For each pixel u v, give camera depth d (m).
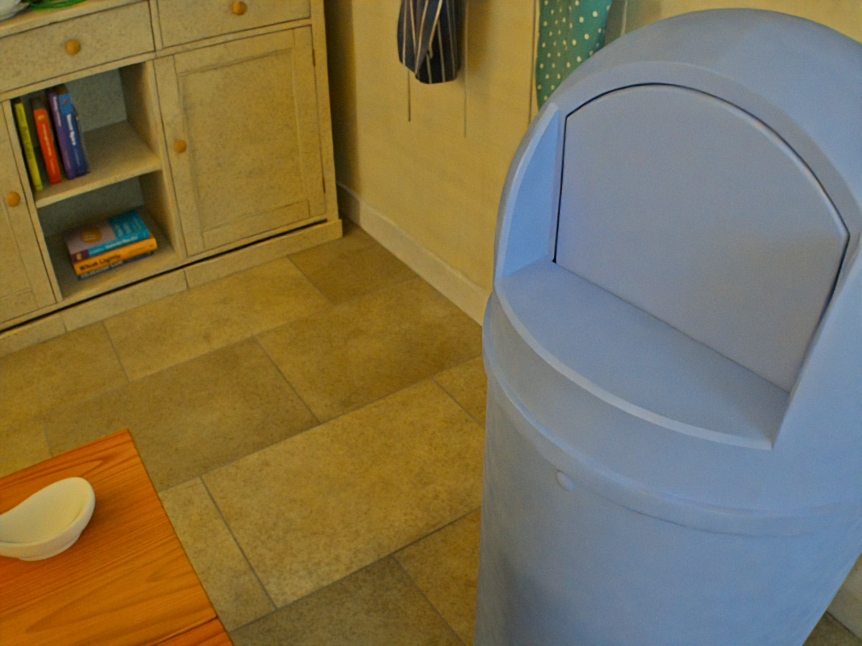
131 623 0.439
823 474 0.508
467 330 1.980
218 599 1.297
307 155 2.169
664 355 0.576
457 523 1.459
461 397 1.765
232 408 1.729
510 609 0.797
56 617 0.436
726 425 0.511
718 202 0.527
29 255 1.801
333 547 1.407
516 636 0.808
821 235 0.470
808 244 0.480
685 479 0.534
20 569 0.465
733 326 0.559
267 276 2.199
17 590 0.450
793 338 0.519
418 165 2.019
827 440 0.486
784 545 0.556
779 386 0.544
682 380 0.552
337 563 1.376
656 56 0.524
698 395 0.537
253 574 1.348
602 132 0.586
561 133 0.622
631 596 0.632
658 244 0.587
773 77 0.470
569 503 0.623
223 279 2.187
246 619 1.264
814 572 0.595
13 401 1.727
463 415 1.715
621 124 0.568
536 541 0.690
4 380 1.793
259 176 2.120
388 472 1.571
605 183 0.605
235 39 1.860
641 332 0.601
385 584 1.338
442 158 1.905
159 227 2.258
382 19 1.915
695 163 0.529
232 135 2.006
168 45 1.760
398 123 2.033
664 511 0.549
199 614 0.449
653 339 0.593
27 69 1.570
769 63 0.478
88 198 2.265
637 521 0.580
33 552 0.463
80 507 0.492
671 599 0.614
